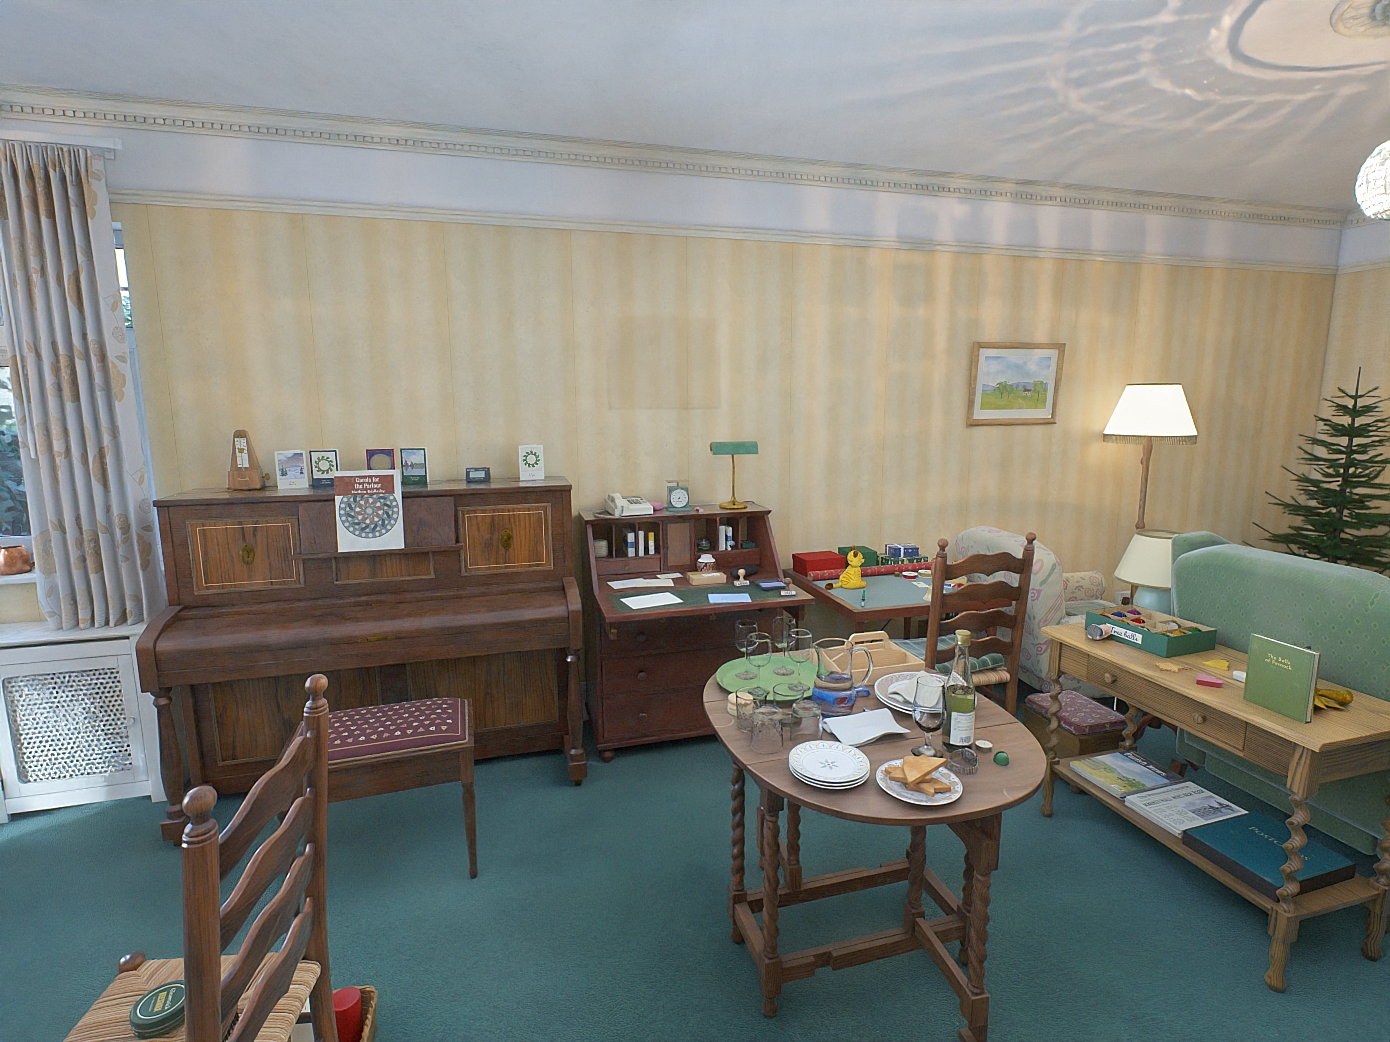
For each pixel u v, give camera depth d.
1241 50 2.217
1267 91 2.516
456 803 2.686
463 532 2.759
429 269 2.917
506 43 2.144
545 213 3.008
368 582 2.691
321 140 2.732
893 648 2.204
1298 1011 1.755
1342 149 3.114
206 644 2.338
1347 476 3.809
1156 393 3.640
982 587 2.583
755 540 3.332
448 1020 1.745
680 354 3.260
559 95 2.512
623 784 2.811
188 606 2.535
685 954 1.947
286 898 1.147
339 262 2.823
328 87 2.436
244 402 2.805
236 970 1.022
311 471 2.786
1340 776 1.757
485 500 2.765
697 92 2.494
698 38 2.122
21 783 2.579
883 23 2.044
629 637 2.908
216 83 2.400
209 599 2.550
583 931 2.034
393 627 2.496
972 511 3.832
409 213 2.850
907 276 3.518
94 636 2.555
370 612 2.558
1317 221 4.166
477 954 1.952
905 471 3.681
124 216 2.609
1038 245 3.698
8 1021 1.750
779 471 3.484
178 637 2.335
